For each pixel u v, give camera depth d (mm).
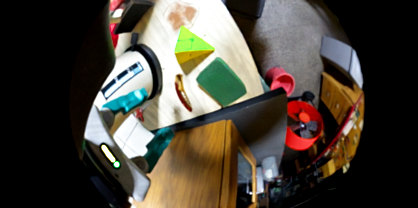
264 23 672
